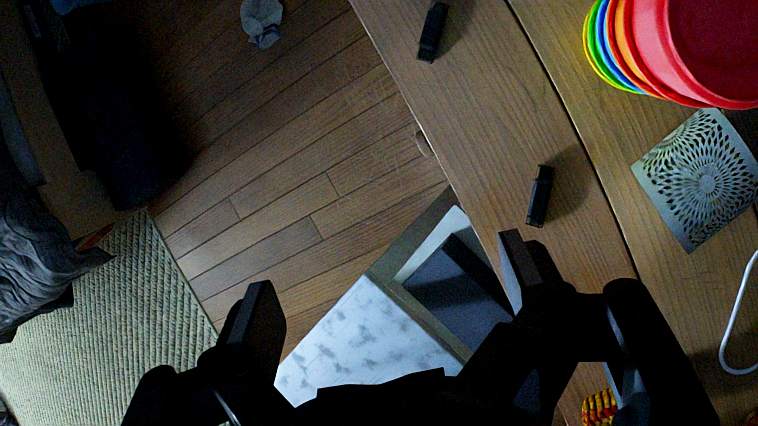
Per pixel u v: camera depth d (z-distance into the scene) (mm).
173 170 1532
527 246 169
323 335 774
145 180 1476
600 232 534
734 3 159
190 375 150
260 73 1451
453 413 98
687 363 99
